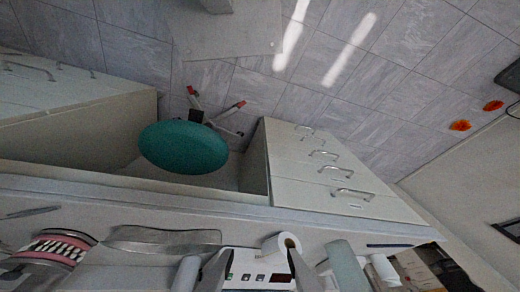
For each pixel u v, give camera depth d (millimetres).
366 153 1320
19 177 233
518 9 736
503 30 788
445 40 807
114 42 759
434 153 1353
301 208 350
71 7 673
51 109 401
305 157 592
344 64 863
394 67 883
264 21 720
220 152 642
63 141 455
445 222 1201
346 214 377
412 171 1504
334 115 1069
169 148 611
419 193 1412
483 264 940
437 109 1070
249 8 689
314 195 405
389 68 885
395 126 1150
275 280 382
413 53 840
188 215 263
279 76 890
